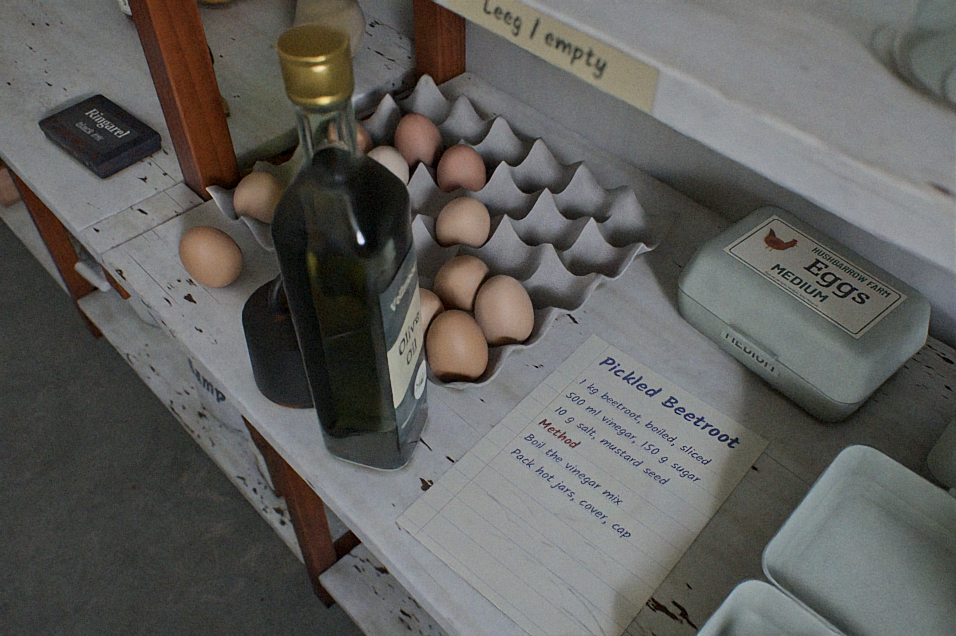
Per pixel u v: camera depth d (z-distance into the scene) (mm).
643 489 544
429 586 499
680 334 637
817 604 487
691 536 522
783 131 270
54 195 742
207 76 673
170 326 639
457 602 493
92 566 1413
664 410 587
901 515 504
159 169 768
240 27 944
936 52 299
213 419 1472
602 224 695
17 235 1818
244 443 1438
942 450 509
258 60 897
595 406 589
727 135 287
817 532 508
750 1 324
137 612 1360
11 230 1983
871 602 483
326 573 1280
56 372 1695
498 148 772
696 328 633
